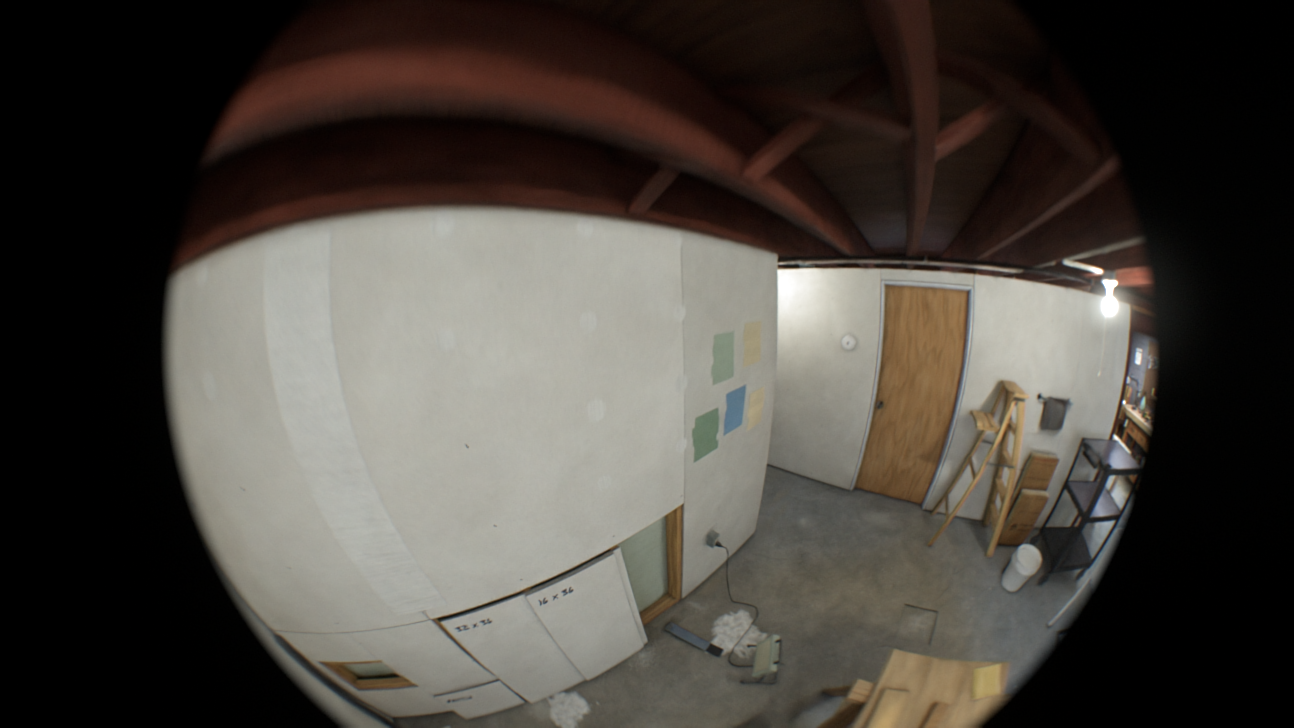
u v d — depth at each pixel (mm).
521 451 723
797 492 2453
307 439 295
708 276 1196
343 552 305
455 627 501
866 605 1038
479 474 636
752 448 1680
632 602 1041
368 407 431
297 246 252
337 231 330
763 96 396
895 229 1447
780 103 397
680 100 403
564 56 250
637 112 349
